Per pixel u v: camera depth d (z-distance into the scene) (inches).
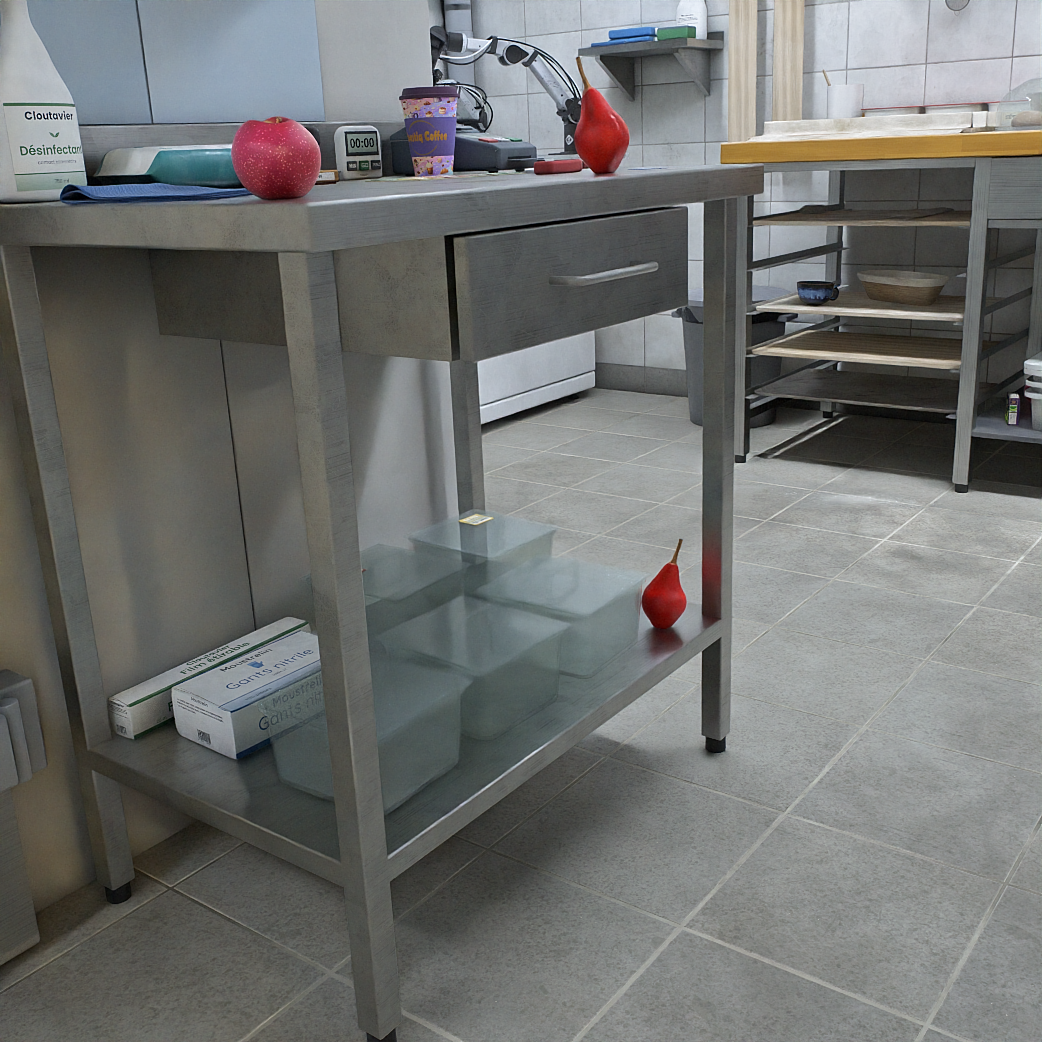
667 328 169.43
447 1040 49.55
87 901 59.97
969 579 97.41
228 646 63.10
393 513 76.29
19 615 55.87
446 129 62.93
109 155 53.02
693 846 62.36
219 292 52.58
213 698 55.48
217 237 39.76
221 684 56.92
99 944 56.61
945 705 76.36
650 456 139.54
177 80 58.19
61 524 53.56
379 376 73.32
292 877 61.21
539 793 68.11
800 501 119.98
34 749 55.02
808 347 131.28
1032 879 58.43
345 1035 50.08
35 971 54.99
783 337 137.85
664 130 161.31
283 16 62.86
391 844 47.73
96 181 54.43
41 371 51.64
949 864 59.96
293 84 64.09
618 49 151.35
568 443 147.27
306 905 58.87
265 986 53.25
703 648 67.22
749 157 122.04
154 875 61.90
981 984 51.43
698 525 113.96
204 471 63.44
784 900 57.65
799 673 81.80
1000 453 134.35
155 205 41.33
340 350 40.56
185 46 58.27
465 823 50.81
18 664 56.21
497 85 175.66
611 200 50.60
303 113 64.96
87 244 44.30
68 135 49.42
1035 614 89.91
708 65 154.38
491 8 172.68
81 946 56.53
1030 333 136.06
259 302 51.16
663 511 118.72
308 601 71.25
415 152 63.43
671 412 161.50
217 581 65.30
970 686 78.80
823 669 82.25
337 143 63.42
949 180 140.77
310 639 61.73
